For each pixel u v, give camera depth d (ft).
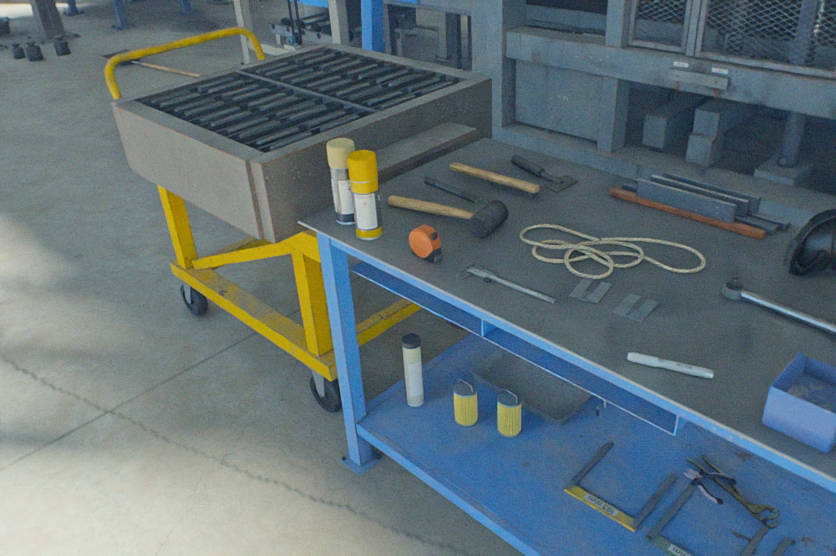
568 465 6.349
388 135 6.959
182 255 9.127
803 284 4.724
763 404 3.789
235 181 6.390
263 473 7.284
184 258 9.157
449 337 9.068
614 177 6.307
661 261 5.068
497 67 12.934
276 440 7.676
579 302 4.692
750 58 9.972
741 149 13.613
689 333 4.345
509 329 4.755
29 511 7.032
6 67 22.215
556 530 5.771
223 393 8.385
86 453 7.670
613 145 12.061
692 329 4.377
